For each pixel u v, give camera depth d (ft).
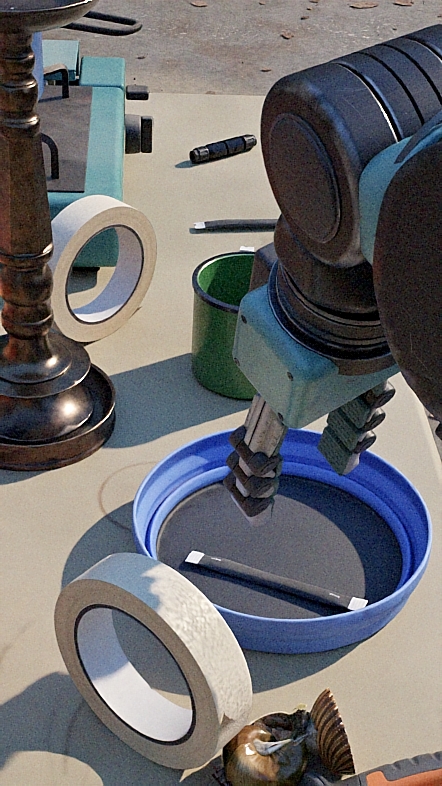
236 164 4.049
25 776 2.020
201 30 12.359
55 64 3.704
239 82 11.221
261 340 1.723
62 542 2.492
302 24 12.674
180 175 3.957
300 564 2.447
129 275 3.155
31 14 2.130
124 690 2.093
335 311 1.639
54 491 2.623
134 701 2.086
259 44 12.101
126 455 2.738
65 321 2.996
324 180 1.383
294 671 2.238
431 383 1.256
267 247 1.815
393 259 1.264
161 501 2.565
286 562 2.449
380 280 1.296
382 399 2.052
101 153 3.473
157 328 3.185
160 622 1.858
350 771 1.983
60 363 2.712
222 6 13.031
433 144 1.173
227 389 2.917
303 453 2.685
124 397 2.922
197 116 4.370
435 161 1.163
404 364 1.292
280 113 1.435
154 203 3.782
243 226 3.650
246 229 3.669
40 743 2.076
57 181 3.294
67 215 2.929
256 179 3.961
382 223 1.267
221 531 2.522
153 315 3.237
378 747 2.105
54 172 3.297
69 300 3.278
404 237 1.237
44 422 2.712
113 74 3.986
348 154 1.339
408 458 2.781
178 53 11.772
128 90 3.959
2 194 2.471
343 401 1.811
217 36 12.233
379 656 2.278
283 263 1.611
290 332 1.696
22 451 2.643
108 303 3.152
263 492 2.055
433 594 2.422
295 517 2.567
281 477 2.688
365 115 1.348
